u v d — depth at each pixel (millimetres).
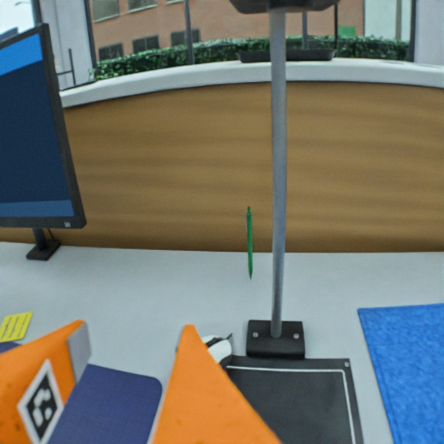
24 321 548
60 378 88
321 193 638
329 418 351
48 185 533
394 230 637
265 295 570
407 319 459
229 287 601
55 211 554
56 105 467
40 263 732
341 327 479
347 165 602
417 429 306
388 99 531
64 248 786
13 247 818
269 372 427
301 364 430
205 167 665
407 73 493
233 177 662
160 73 627
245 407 61
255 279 613
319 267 620
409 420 319
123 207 746
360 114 555
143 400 403
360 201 627
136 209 741
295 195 652
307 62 544
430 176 569
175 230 745
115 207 751
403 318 463
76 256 746
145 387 422
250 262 593
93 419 377
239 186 668
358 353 430
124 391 417
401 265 585
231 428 55
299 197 652
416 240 634
